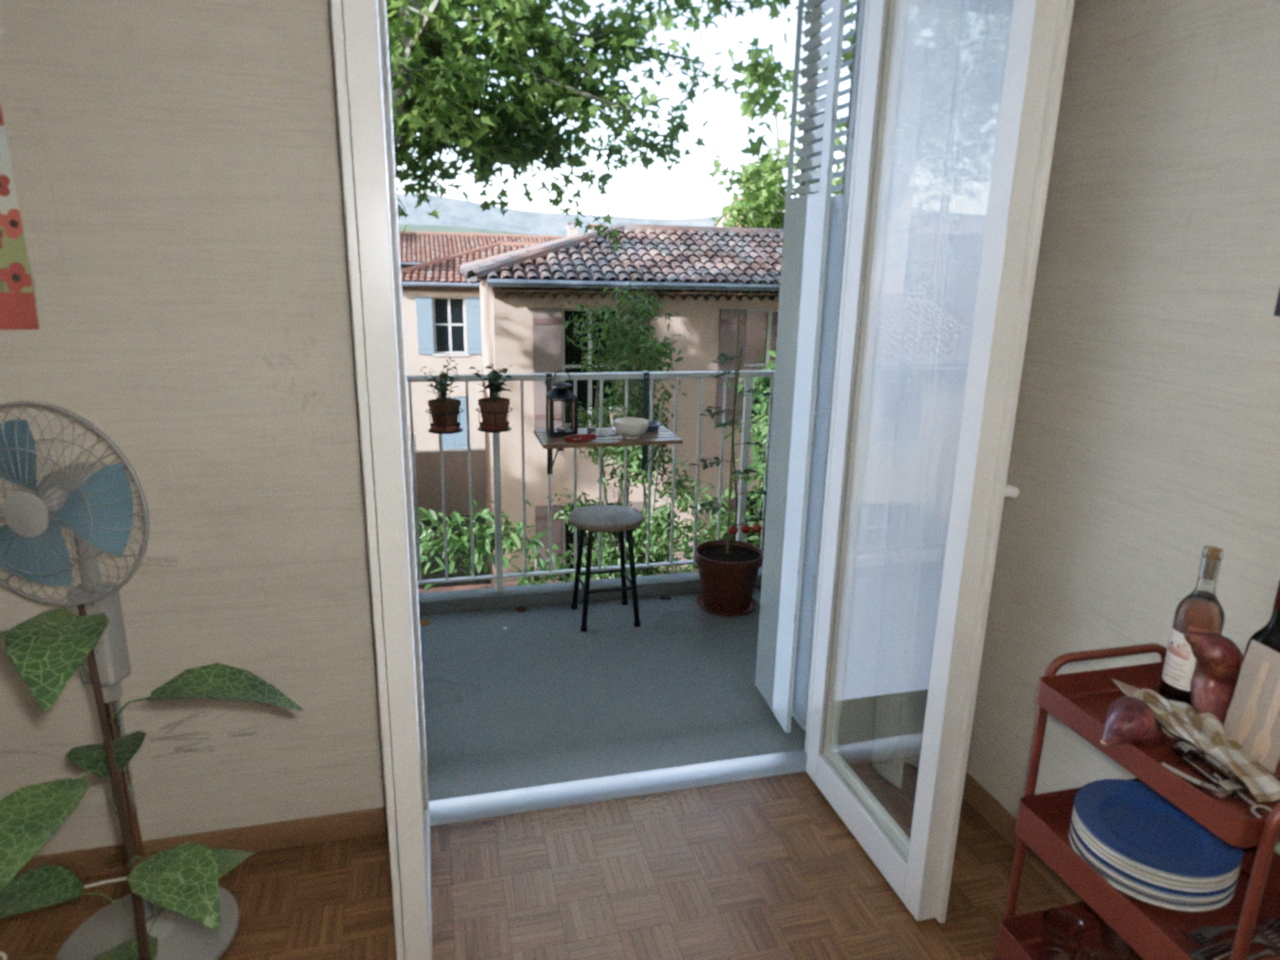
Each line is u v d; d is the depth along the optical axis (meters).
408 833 1.524
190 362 1.784
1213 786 1.266
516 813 2.264
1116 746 1.347
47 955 1.783
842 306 2.198
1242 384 1.523
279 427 1.864
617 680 2.983
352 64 1.186
